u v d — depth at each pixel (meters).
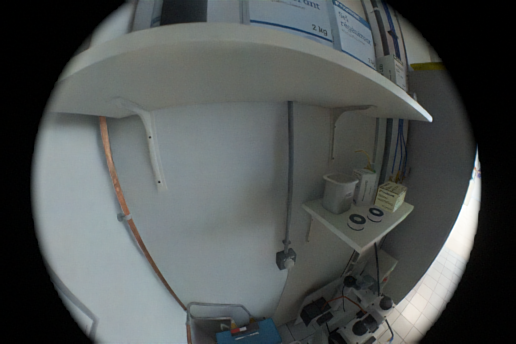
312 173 0.478
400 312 0.718
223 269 0.496
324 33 0.152
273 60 0.124
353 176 0.457
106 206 0.246
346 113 0.446
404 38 0.418
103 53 0.051
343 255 0.789
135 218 0.336
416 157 0.658
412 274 0.672
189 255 0.430
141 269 0.330
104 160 0.253
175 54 0.088
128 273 0.263
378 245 1.024
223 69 0.140
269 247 0.528
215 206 0.405
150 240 0.370
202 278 0.482
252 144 0.381
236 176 0.396
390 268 0.741
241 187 0.412
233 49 0.098
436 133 0.484
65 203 0.127
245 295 0.601
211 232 0.428
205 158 0.354
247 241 0.484
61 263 0.090
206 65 0.123
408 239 0.748
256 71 0.154
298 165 0.449
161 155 0.314
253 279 0.571
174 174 0.340
